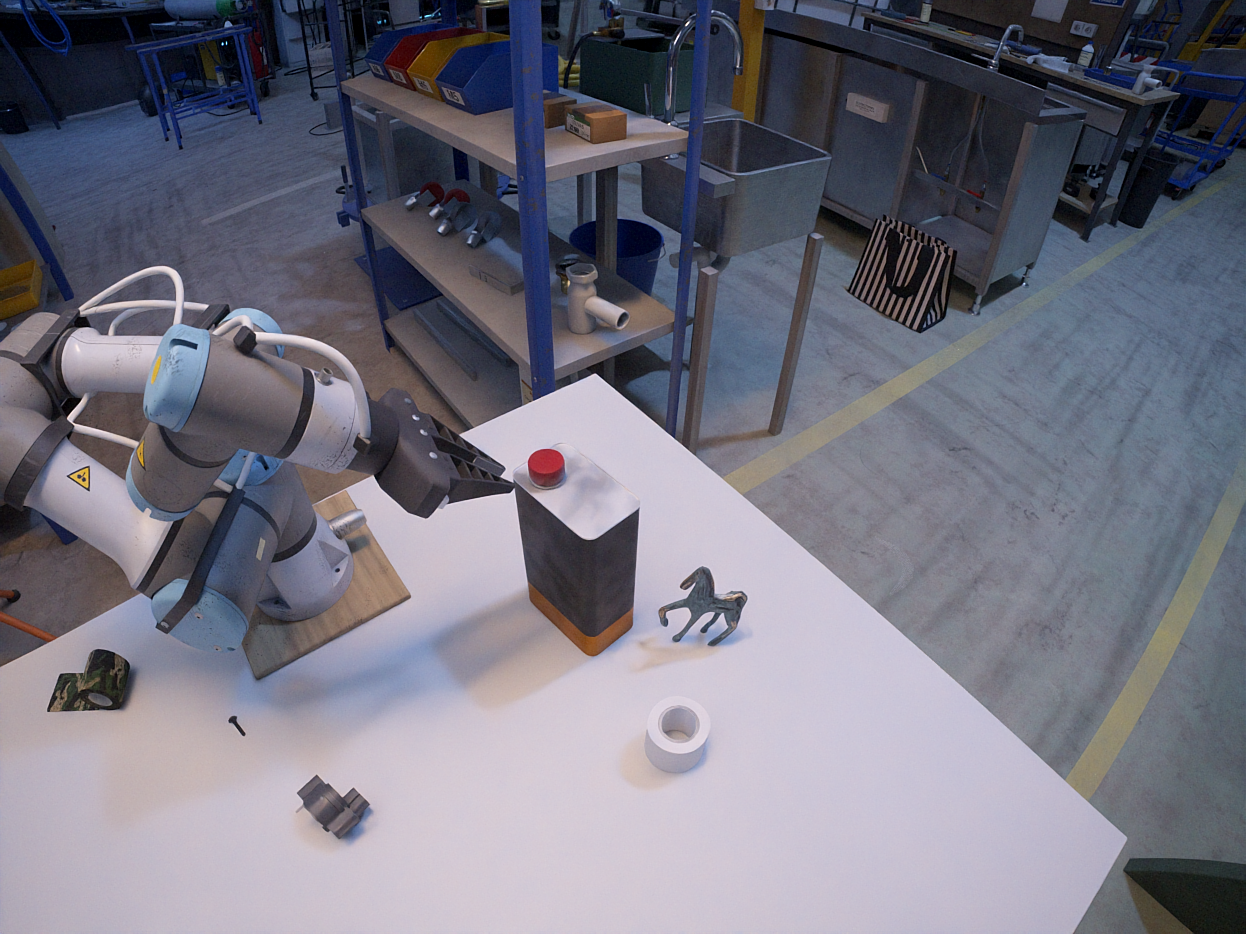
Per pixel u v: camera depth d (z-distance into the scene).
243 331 0.362
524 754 0.611
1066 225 3.531
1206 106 6.161
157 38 5.287
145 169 4.113
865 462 1.959
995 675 1.455
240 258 2.871
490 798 0.579
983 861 0.524
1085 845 0.522
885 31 3.762
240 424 0.367
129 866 0.489
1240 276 3.325
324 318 2.462
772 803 0.580
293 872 0.510
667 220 1.529
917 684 0.664
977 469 1.951
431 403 2.104
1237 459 2.039
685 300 1.449
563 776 0.597
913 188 2.691
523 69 0.901
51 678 0.615
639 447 0.908
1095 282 2.988
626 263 1.910
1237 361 2.562
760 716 0.643
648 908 0.511
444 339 2.083
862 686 0.665
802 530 1.771
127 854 0.496
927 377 2.273
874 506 1.836
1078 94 2.982
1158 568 1.671
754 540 0.800
